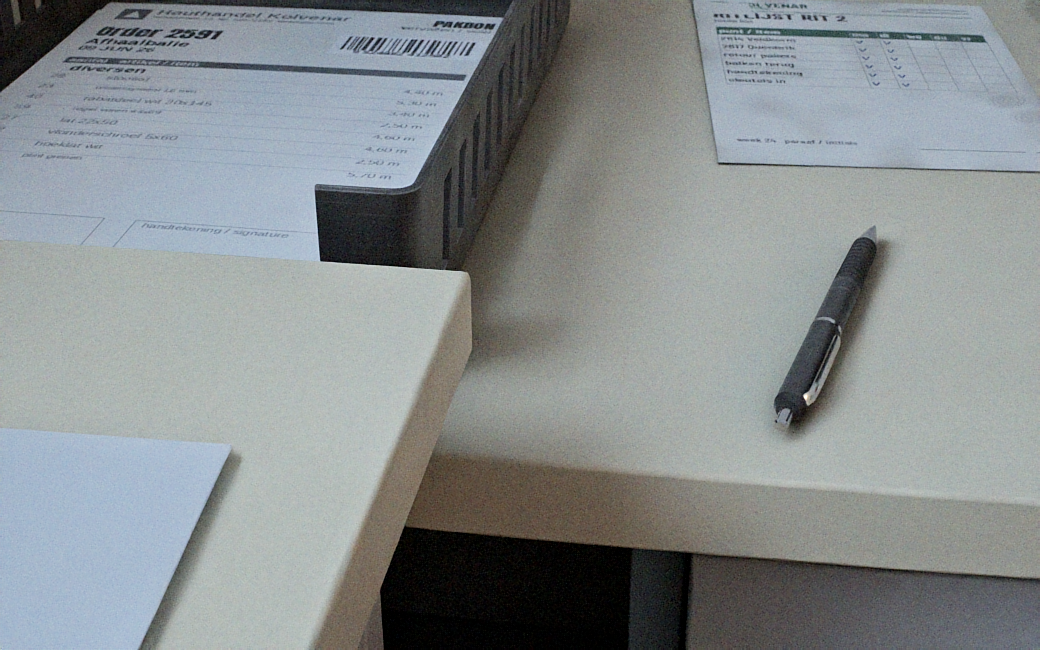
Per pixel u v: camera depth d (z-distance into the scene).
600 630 1.459
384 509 0.368
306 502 0.358
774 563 0.522
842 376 0.521
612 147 0.677
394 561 1.459
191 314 0.431
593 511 0.485
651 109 0.713
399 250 0.494
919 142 0.682
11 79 0.744
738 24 0.808
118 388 0.399
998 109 0.715
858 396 0.510
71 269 0.453
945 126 0.697
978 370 0.523
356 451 0.375
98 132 0.672
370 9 0.817
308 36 0.770
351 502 0.358
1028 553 0.469
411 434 0.391
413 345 0.417
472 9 0.811
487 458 0.483
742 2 0.839
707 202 0.632
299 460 0.372
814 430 0.494
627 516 0.484
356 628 0.349
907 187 0.645
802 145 0.678
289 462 0.371
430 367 0.409
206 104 0.697
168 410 0.390
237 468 0.369
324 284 0.445
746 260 0.590
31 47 0.778
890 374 0.521
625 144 0.680
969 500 0.464
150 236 0.588
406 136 0.664
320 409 0.391
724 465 0.478
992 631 0.521
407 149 0.653
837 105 0.717
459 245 0.567
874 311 0.557
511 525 0.492
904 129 0.694
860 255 0.573
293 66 0.735
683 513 0.481
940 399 0.508
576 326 0.549
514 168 0.659
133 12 0.807
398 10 0.816
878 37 0.795
